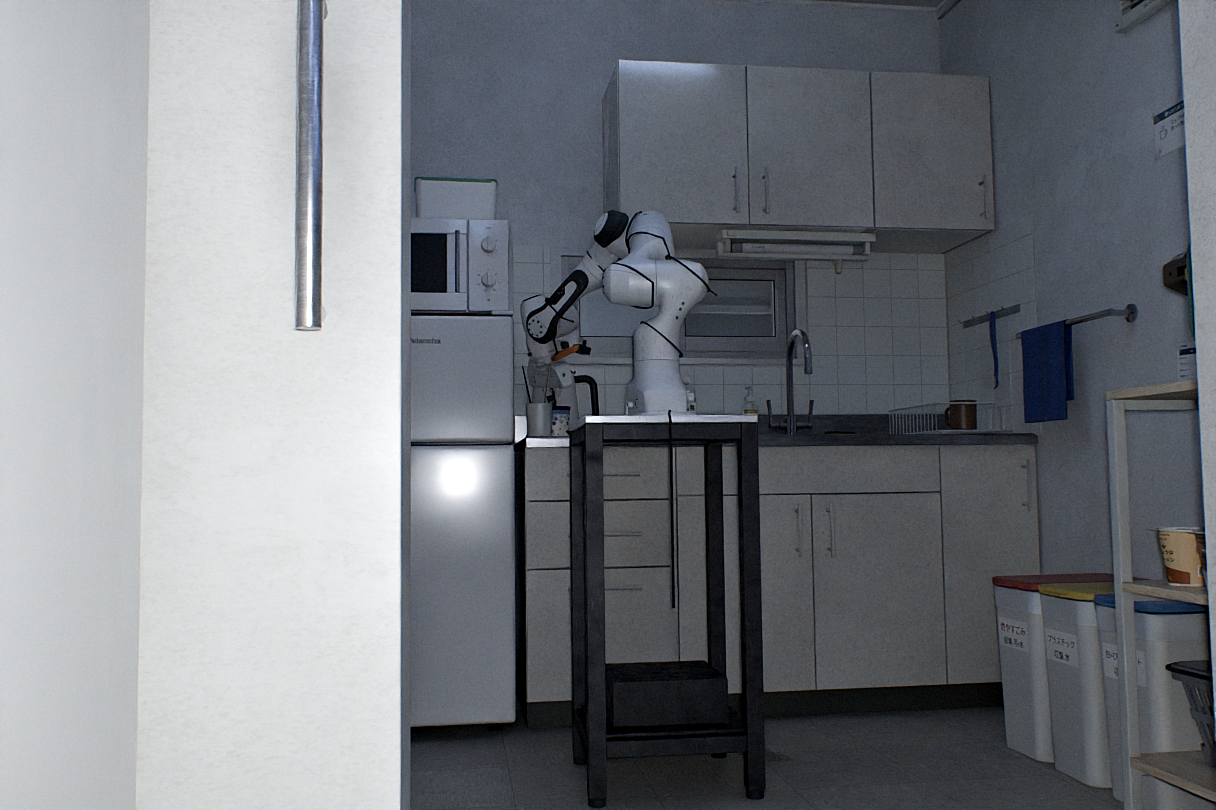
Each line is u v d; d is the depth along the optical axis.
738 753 2.694
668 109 3.312
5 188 0.626
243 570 0.958
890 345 3.743
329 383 0.980
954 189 3.433
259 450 0.967
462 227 2.990
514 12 3.634
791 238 3.411
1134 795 2.068
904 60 3.832
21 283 0.649
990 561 3.161
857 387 3.714
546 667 2.949
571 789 2.397
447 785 2.441
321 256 0.934
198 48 0.984
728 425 2.353
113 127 0.825
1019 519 3.183
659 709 2.360
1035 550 3.184
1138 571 2.739
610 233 2.765
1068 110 3.047
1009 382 3.364
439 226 2.981
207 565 0.954
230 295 0.973
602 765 2.265
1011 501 3.183
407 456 1.168
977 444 3.166
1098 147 2.905
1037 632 2.581
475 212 3.108
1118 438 2.116
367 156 1.000
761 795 2.306
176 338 0.964
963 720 3.027
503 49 3.619
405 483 1.119
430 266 2.978
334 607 0.967
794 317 3.723
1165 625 2.137
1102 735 2.355
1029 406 3.099
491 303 2.987
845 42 3.803
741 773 2.511
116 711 0.829
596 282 2.951
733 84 3.348
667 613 3.009
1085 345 2.967
